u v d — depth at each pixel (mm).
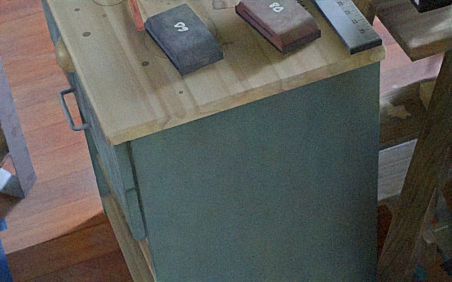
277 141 1714
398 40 1657
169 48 1630
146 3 1758
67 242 2474
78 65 1666
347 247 1959
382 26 2906
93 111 1759
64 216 2529
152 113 1578
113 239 2469
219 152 1684
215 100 1586
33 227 2514
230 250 1848
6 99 2395
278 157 1739
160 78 1629
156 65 1650
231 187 1746
